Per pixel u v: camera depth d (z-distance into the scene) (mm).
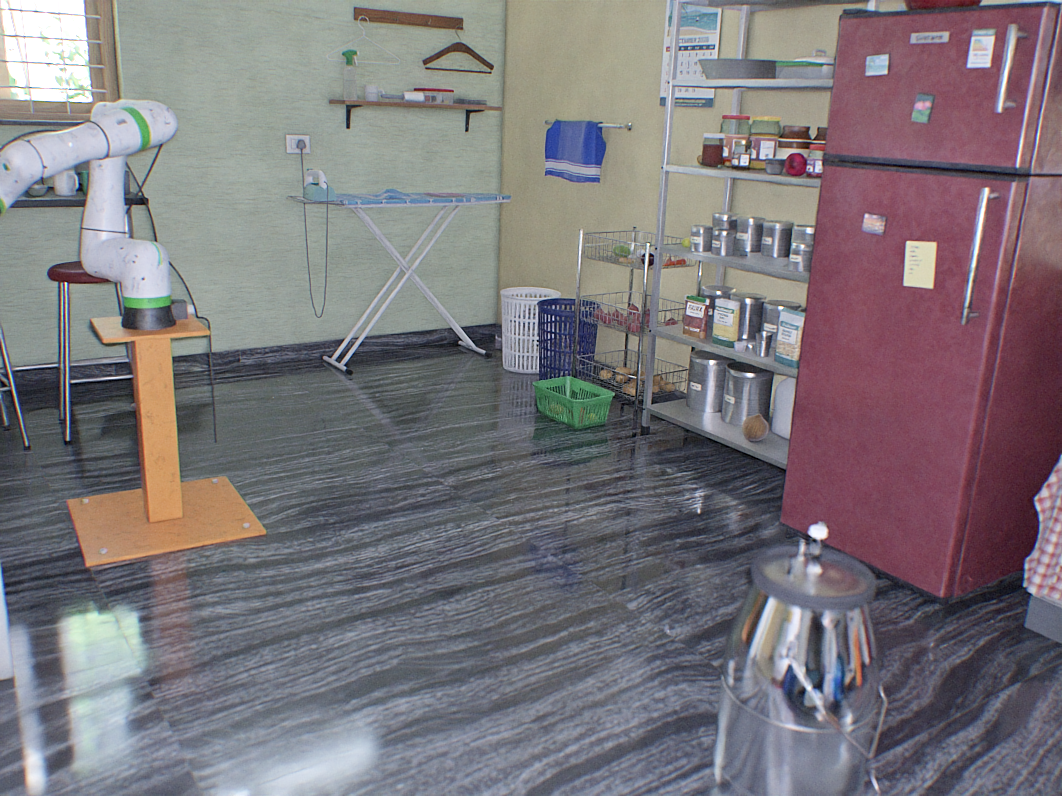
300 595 2644
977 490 2625
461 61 5164
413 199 4769
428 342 5488
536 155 5168
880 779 1997
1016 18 2295
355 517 3158
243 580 2714
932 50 2483
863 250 2734
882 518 2799
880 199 2667
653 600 2697
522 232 5375
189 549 2887
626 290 4689
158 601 2582
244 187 4688
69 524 3020
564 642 2464
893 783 1987
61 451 3631
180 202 4538
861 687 1787
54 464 3501
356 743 2042
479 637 2471
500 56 5288
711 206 4143
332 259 5041
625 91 4507
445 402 4430
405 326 5387
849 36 2682
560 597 2692
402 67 4986
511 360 5104
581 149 4670
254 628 2470
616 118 4586
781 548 1944
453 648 2416
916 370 2643
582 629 2530
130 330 2831
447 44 5094
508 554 2940
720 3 3670
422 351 5336
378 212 5119
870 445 2801
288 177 4798
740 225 3805
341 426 4042
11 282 4225
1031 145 2342
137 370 2888
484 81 5272
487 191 5461
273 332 4961
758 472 3712
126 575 2715
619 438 4036
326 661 2337
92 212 2867
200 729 2066
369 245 5138
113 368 4552
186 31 4362
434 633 2481
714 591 2763
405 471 3573
